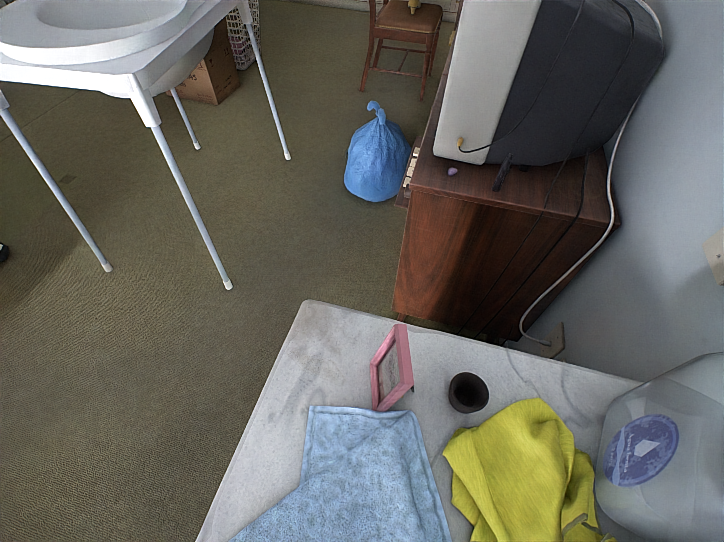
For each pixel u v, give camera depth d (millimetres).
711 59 578
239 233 1682
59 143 2072
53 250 1596
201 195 1833
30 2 1049
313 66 2727
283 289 1498
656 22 652
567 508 347
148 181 1889
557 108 665
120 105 2333
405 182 991
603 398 449
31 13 1002
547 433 383
